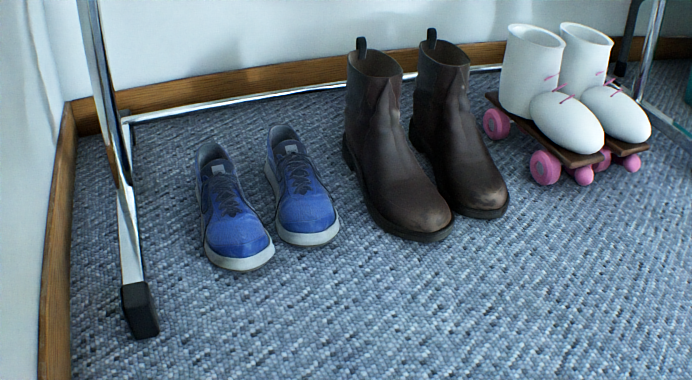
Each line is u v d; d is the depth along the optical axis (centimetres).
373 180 73.5
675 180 82.0
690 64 131.5
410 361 54.6
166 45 88.3
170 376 52.5
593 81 81.8
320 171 82.5
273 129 79.0
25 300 45.8
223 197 67.6
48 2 76.0
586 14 114.4
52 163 70.5
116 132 63.9
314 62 98.8
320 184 72.6
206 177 68.7
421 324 58.7
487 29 108.2
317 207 68.9
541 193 78.4
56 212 63.0
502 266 65.9
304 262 66.7
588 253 67.5
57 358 48.0
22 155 54.7
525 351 55.1
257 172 82.2
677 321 56.8
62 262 60.8
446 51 82.9
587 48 79.4
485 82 109.9
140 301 53.0
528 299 61.3
